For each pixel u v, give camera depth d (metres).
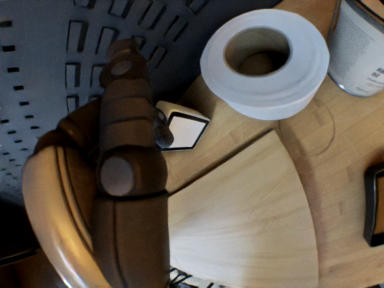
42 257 0.204
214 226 0.202
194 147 0.216
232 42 0.072
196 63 0.137
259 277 0.135
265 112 0.089
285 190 0.106
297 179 0.093
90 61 0.064
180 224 0.283
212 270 0.230
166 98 0.200
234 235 0.172
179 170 0.265
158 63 0.115
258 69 0.097
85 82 0.085
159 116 0.094
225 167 0.166
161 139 0.104
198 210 0.225
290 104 0.061
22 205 0.140
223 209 0.181
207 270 0.245
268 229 0.126
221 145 0.178
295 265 0.088
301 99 0.051
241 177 0.150
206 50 0.095
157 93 0.178
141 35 0.065
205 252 0.236
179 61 0.125
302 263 0.080
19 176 0.087
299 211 0.093
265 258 0.129
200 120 0.162
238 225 0.164
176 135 0.159
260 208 0.134
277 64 0.076
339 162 0.054
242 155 0.143
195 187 0.218
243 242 0.160
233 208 0.167
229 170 0.162
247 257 0.155
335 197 0.061
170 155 0.278
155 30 0.064
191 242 0.267
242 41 0.069
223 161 0.182
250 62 0.100
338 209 0.056
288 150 0.106
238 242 0.167
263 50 0.074
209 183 0.193
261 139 0.119
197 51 0.113
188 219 0.254
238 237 0.166
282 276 0.101
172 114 0.124
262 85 0.072
